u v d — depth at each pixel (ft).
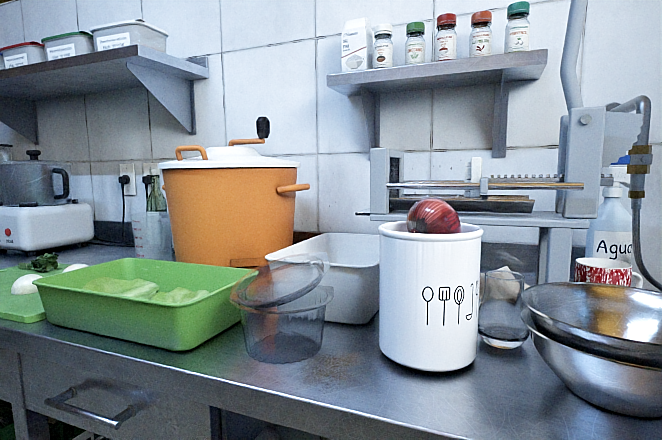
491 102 3.177
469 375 1.642
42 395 2.315
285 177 3.003
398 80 3.001
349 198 3.755
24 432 2.422
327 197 3.844
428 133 3.398
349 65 3.270
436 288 1.580
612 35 2.819
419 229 1.762
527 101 3.076
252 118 4.067
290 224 3.181
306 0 3.682
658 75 2.745
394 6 3.380
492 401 1.456
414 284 1.605
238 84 4.083
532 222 1.942
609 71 2.851
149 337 1.919
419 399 1.475
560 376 1.452
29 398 2.373
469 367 1.708
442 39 2.896
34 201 4.178
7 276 3.149
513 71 2.769
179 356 1.845
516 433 1.278
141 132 4.690
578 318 1.741
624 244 2.547
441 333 1.603
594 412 1.383
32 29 5.221
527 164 3.129
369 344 1.947
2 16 5.428
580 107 1.985
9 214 4.058
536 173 3.112
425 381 1.600
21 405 2.399
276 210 2.971
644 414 1.317
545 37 2.978
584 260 2.435
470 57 2.753
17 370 2.369
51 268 3.399
